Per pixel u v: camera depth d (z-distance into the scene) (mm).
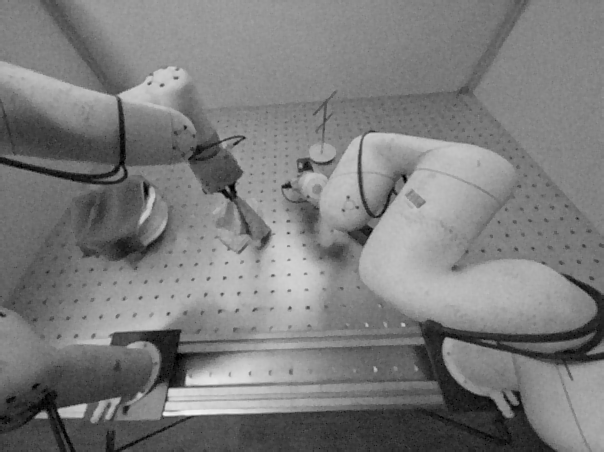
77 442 1054
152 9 862
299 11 879
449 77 1100
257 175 910
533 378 216
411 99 1142
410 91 1152
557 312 171
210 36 938
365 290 635
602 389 181
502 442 419
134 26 904
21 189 729
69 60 910
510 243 686
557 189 785
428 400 465
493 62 1014
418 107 1101
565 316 172
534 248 675
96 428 1078
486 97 1060
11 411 267
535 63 841
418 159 230
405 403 465
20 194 725
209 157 450
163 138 280
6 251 683
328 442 1004
